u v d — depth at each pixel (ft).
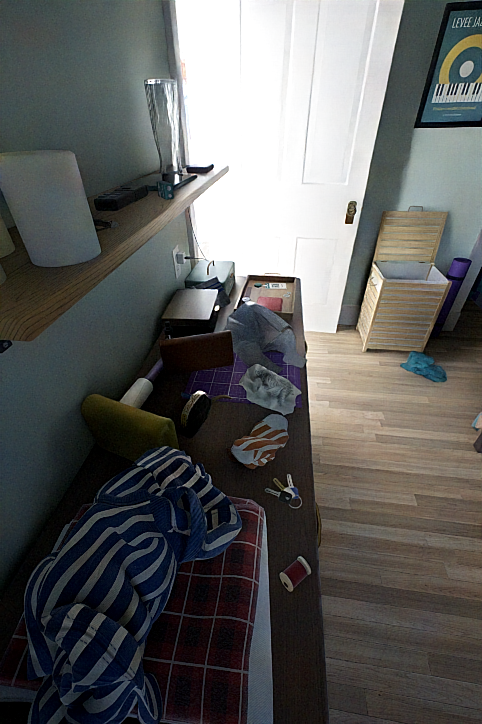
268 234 7.260
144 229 1.483
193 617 1.299
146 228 1.503
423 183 6.644
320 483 5.024
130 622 1.017
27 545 1.807
